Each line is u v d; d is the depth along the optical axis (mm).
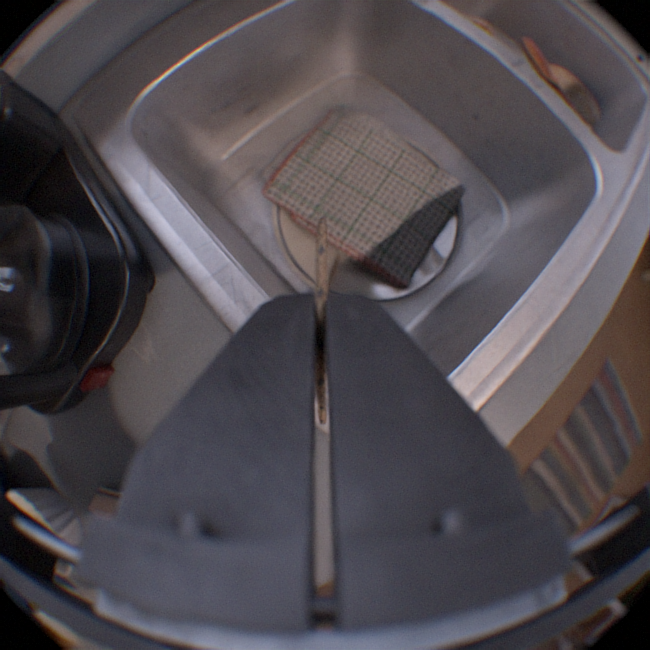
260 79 345
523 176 360
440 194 398
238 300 238
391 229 406
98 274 199
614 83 299
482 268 394
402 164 403
